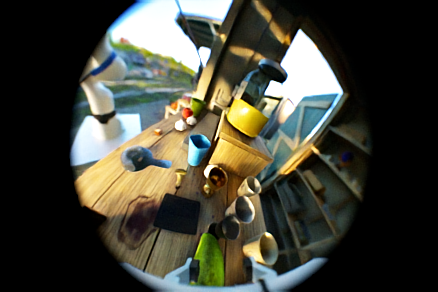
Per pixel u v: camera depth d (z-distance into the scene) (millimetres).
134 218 112
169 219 144
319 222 602
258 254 111
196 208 189
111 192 113
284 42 466
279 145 1553
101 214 70
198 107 561
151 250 93
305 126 1059
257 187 266
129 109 1440
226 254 137
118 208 105
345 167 564
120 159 160
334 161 713
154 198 162
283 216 1083
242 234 185
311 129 918
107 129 274
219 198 244
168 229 130
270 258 113
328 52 380
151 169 207
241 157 304
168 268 82
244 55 587
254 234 193
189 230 147
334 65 417
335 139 764
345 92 510
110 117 270
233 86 673
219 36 474
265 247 142
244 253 144
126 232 87
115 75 204
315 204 749
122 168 160
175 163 263
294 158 1057
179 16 702
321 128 785
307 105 1154
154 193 170
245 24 456
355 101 508
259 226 218
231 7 353
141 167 193
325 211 497
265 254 129
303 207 780
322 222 572
